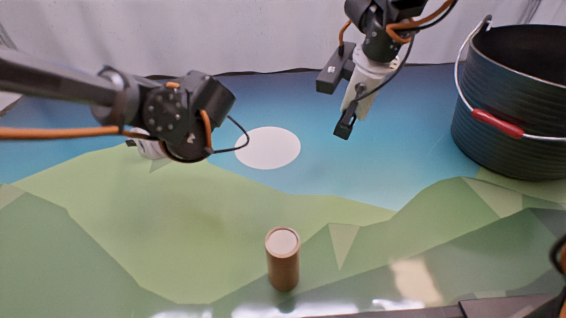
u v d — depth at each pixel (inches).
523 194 23.05
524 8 36.09
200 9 34.11
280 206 22.79
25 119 32.79
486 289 17.71
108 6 33.28
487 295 17.45
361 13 16.79
